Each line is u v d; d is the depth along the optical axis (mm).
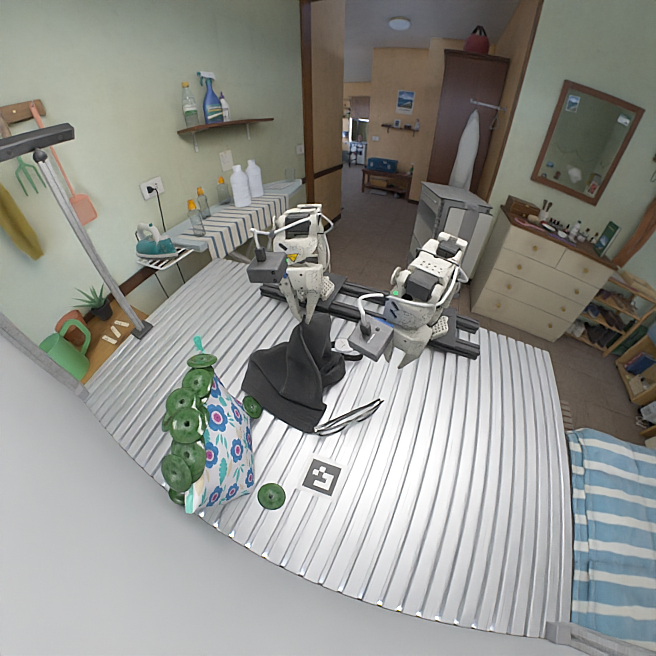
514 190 1354
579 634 120
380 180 3868
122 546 112
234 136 1095
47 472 116
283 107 1307
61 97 339
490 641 146
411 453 404
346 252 2440
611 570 276
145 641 52
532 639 147
